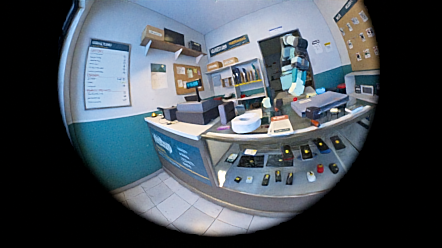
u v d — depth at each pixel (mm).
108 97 675
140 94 1082
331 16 925
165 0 1339
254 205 264
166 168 866
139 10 1183
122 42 936
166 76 1544
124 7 918
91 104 459
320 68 1342
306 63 353
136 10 1129
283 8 1732
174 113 889
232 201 354
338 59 1072
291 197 169
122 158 537
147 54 1298
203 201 443
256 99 1928
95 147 318
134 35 1114
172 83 1625
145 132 965
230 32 2482
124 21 950
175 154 684
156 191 474
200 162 518
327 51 1231
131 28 1066
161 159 910
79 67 376
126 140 698
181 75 1839
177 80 1724
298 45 397
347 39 694
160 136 824
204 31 2761
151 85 1269
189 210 312
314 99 438
